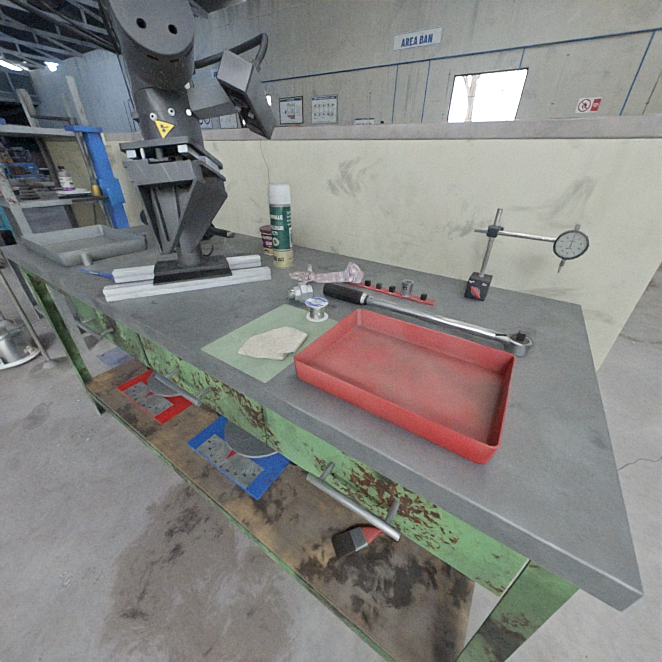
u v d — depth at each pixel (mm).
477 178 773
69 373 1766
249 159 1159
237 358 520
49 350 1963
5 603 867
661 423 1530
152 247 1116
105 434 1392
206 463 1055
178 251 774
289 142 1032
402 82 5793
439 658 655
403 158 852
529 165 706
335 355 529
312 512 918
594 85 4467
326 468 456
